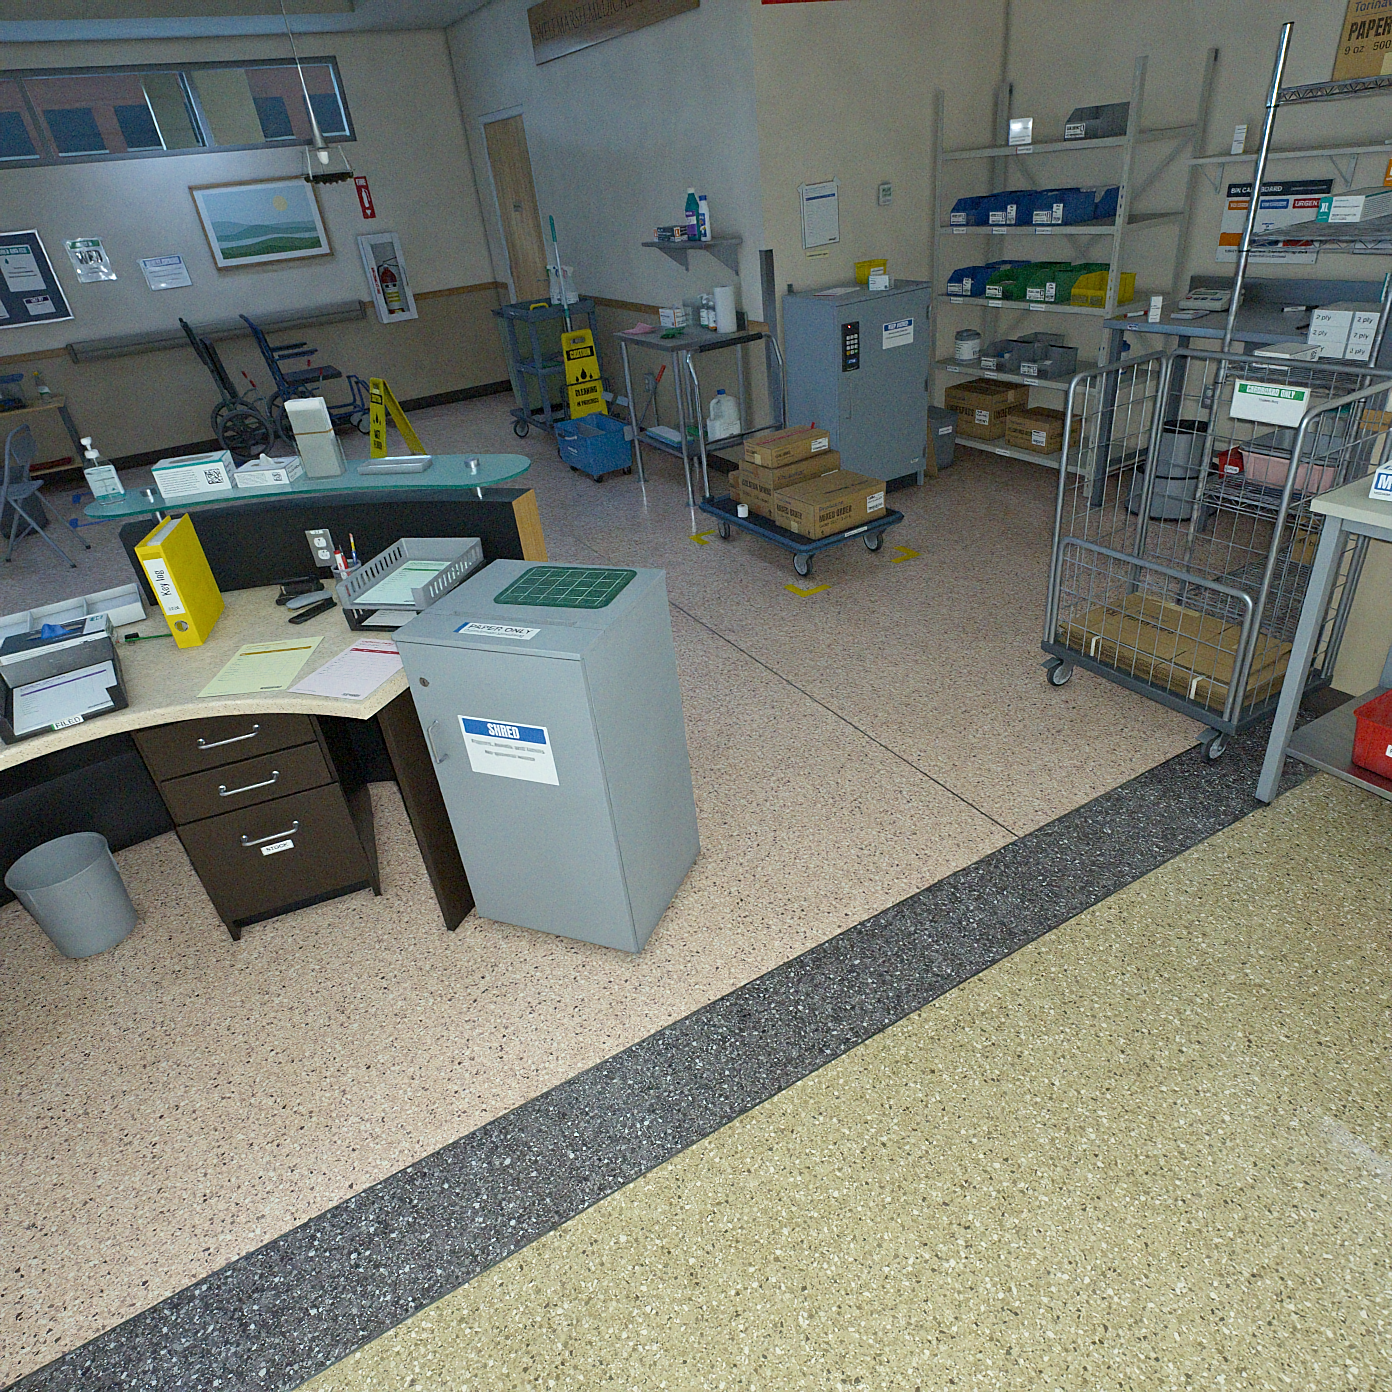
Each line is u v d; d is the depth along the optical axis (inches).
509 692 79.99
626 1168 73.85
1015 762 114.97
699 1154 74.23
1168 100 170.90
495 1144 76.87
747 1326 63.23
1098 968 86.24
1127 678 116.85
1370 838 97.52
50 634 96.88
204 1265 70.87
